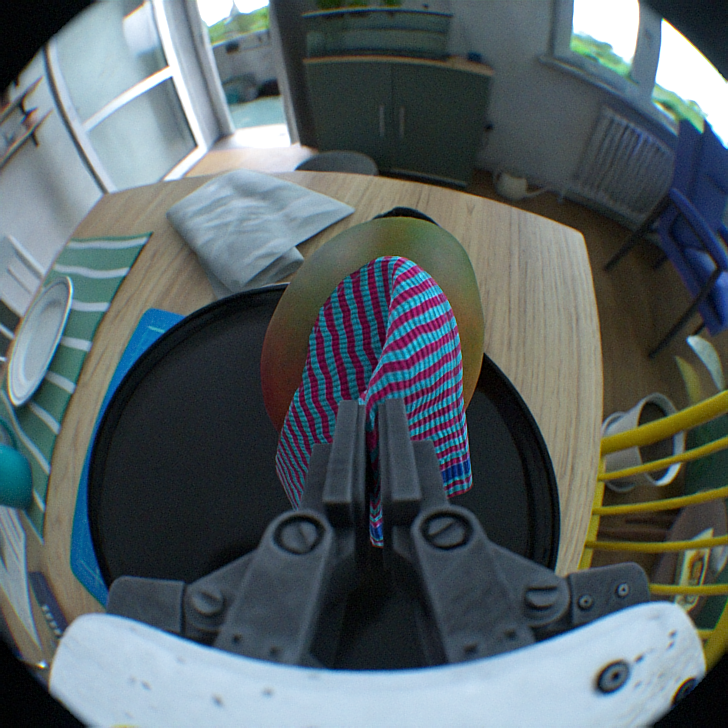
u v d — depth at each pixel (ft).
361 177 1.030
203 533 0.560
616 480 2.578
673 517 1.648
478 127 3.339
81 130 2.186
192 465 0.621
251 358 0.724
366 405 0.299
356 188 1.000
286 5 1.921
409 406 0.310
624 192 3.586
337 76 3.042
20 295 2.648
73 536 0.518
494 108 3.667
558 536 0.497
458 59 2.711
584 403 0.666
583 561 1.243
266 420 0.665
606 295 3.737
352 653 0.456
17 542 0.426
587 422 0.646
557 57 2.194
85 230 1.137
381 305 0.360
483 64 2.669
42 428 0.661
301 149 5.426
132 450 0.628
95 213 1.201
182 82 3.807
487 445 0.637
